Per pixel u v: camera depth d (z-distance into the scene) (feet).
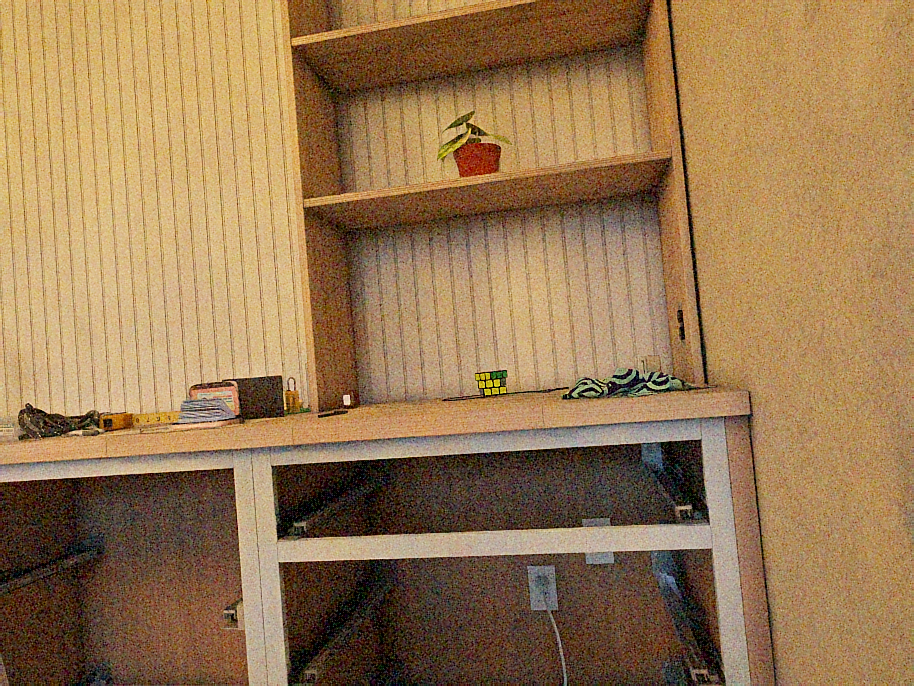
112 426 4.919
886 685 2.125
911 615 1.913
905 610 1.947
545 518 5.630
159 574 6.285
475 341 5.812
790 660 3.174
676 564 5.425
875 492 2.075
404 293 5.933
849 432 2.233
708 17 3.607
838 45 2.046
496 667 5.676
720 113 3.540
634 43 5.572
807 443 2.656
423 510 5.827
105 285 6.496
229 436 3.978
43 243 6.637
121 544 6.366
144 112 6.462
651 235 5.549
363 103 6.048
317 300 5.203
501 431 3.758
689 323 4.540
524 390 5.714
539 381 5.693
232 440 3.974
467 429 3.712
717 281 3.971
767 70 2.724
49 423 4.945
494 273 5.787
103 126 6.543
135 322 6.435
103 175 6.530
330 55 5.337
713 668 3.721
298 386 6.099
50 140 6.658
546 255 5.716
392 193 4.959
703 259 4.312
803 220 2.476
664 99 4.702
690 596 4.959
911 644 1.929
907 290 1.767
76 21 6.628
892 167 1.786
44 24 6.697
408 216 5.666
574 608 5.567
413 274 5.922
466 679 5.721
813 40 2.232
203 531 6.211
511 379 5.737
